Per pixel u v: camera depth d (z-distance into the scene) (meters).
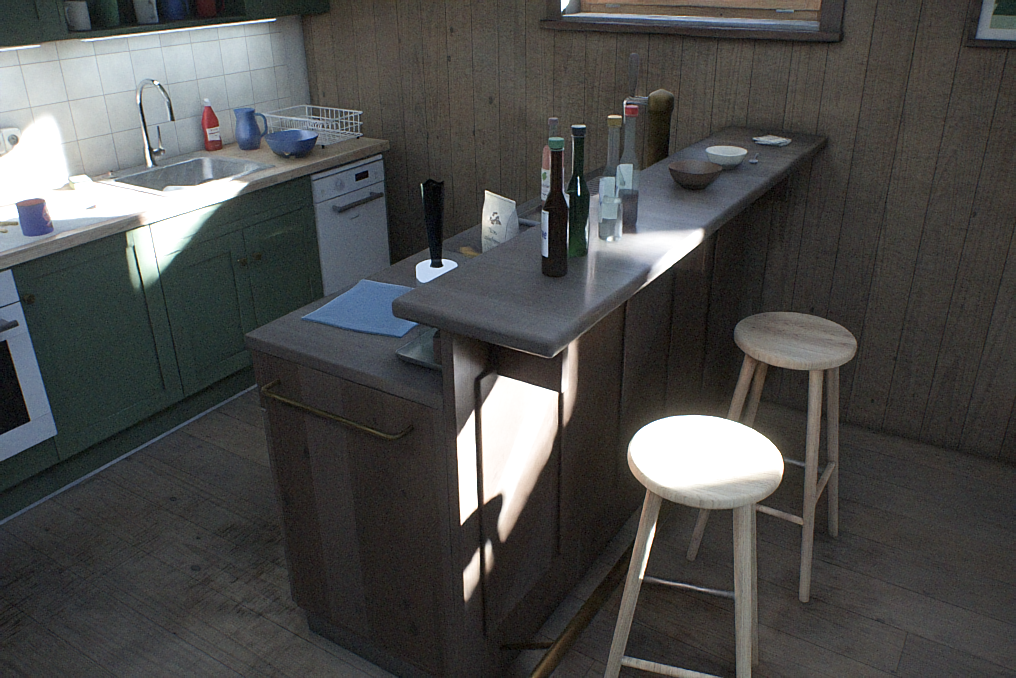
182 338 3.178
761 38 2.911
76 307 2.792
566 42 3.362
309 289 3.711
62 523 2.794
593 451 2.350
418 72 3.806
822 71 2.889
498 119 3.670
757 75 3.011
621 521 2.723
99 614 2.411
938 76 2.706
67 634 2.341
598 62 3.321
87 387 2.893
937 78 2.709
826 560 2.583
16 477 2.736
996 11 2.549
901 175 2.876
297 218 3.544
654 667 1.896
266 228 3.411
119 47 3.304
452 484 1.792
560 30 3.357
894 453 3.112
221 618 2.392
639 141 3.352
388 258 4.099
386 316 2.070
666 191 2.321
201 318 3.243
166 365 3.143
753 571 2.030
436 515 1.860
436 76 3.761
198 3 3.310
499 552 1.990
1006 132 2.661
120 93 3.351
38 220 2.644
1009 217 2.745
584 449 2.292
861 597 2.436
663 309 2.577
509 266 1.803
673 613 2.390
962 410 3.058
